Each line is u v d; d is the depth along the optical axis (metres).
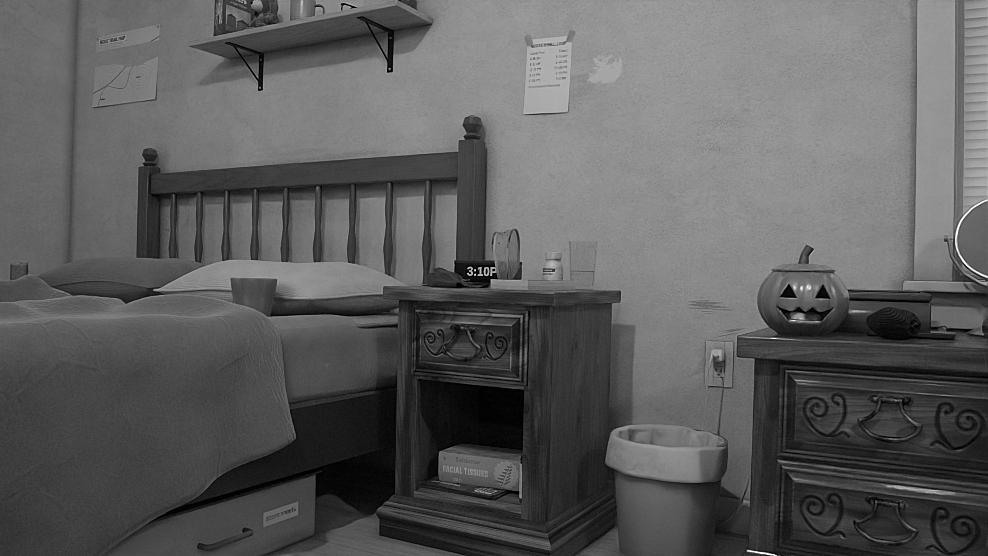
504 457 1.858
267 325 1.643
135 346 1.349
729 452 1.956
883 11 1.785
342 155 2.582
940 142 1.712
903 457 1.324
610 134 2.119
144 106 3.095
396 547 1.789
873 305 1.567
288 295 1.886
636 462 1.642
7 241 3.106
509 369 1.700
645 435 1.841
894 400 1.315
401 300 1.870
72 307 1.672
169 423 1.400
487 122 2.309
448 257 2.374
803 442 1.401
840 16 1.832
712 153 1.982
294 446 1.706
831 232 1.841
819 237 1.854
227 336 1.531
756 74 1.929
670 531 1.632
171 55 3.016
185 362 1.431
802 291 1.430
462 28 2.355
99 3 3.256
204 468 1.465
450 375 1.788
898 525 1.321
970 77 1.725
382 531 1.863
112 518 1.301
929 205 1.723
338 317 1.888
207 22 2.916
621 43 2.104
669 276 2.036
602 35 2.132
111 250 3.192
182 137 2.978
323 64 2.627
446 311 1.792
